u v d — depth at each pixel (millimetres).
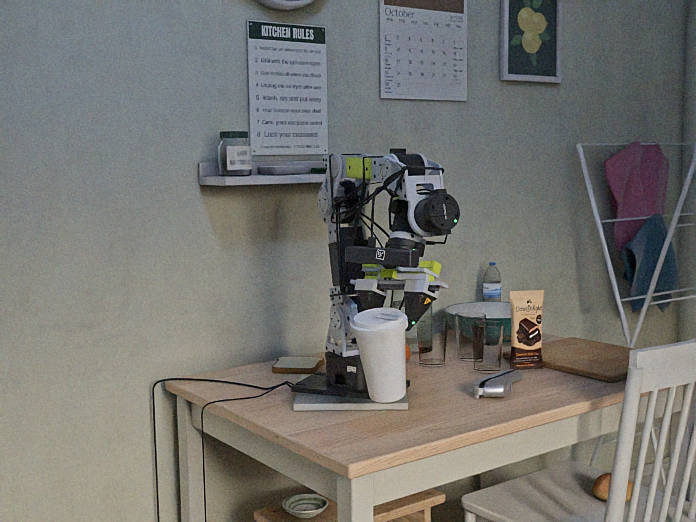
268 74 2008
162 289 1906
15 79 1687
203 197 1945
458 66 2348
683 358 1630
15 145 1698
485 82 2421
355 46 2151
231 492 2055
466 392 1758
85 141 1778
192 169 1923
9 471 1746
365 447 1436
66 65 1742
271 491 2121
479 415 1602
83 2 1750
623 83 2775
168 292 1915
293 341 2120
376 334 1402
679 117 2967
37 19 1701
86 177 1785
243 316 2032
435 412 1625
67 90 1747
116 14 1792
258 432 1580
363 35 2162
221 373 1942
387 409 1644
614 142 2775
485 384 1713
